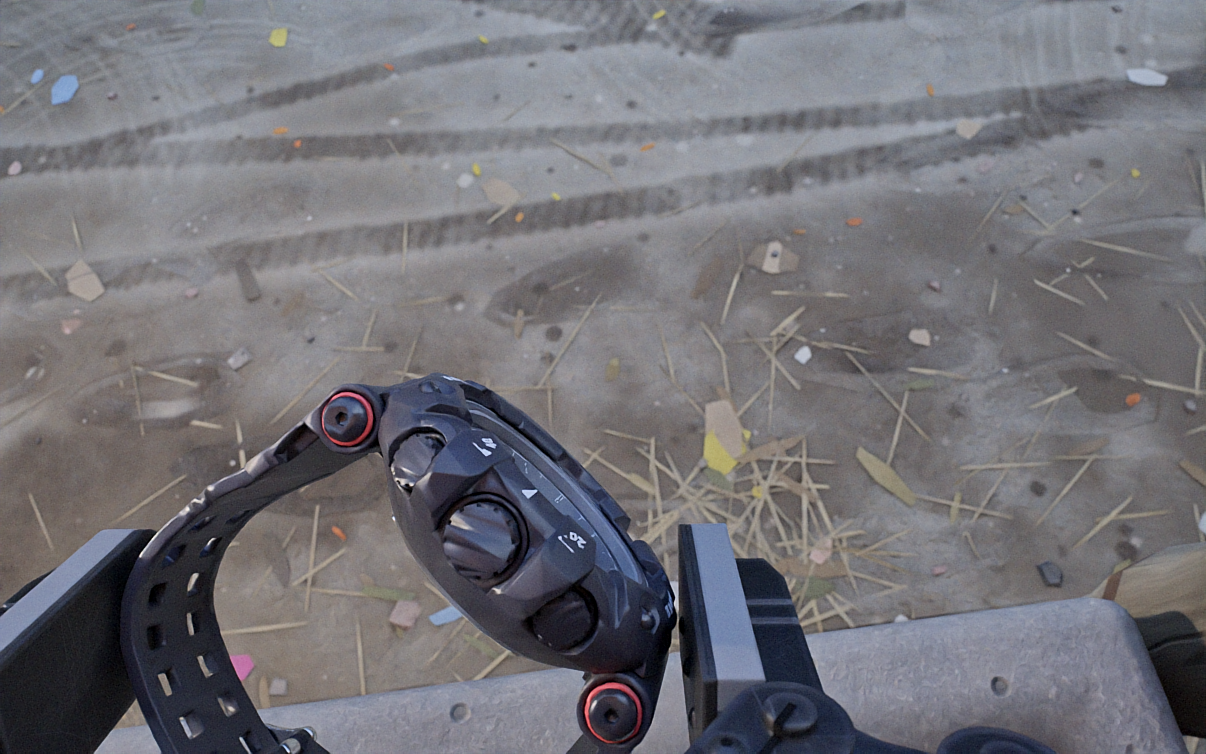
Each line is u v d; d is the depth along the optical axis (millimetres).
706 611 102
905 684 192
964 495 1048
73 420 1190
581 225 1269
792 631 104
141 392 1202
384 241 1284
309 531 1092
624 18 1451
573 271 1234
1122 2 1380
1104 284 1159
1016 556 1011
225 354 1218
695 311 1191
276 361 1208
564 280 1232
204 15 1536
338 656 1021
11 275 1311
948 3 1407
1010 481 1051
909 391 1113
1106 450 1059
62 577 114
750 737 81
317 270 1270
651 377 1152
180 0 1559
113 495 1137
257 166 1369
